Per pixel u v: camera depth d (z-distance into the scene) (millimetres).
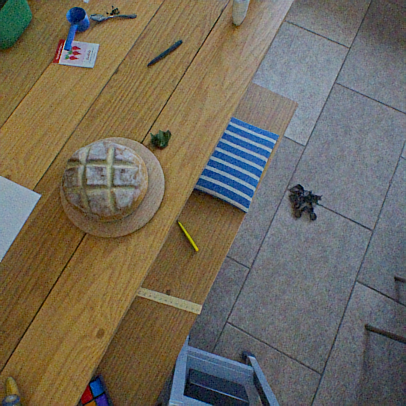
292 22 1600
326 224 1317
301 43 1566
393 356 1183
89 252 539
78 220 534
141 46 657
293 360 1172
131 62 646
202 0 694
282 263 1268
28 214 553
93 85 629
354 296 1240
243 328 1198
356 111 1467
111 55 649
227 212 866
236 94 630
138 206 543
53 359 492
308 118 1451
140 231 550
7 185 567
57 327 505
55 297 518
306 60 1539
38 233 546
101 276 528
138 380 749
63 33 662
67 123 605
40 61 642
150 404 736
